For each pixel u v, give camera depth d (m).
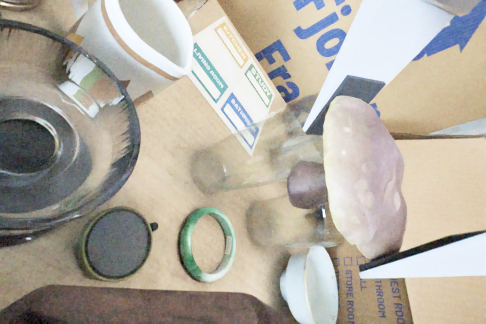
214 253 0.238
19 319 0.066
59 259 0.141
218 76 0.335
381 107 0.628
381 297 0.306
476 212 0.284
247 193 0.311
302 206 0.090
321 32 0.540
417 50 0.079
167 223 0.207
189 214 0.228
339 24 0.519
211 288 0.222
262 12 0.542
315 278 0.337
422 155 0.366
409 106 0.606
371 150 0.062
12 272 0.123
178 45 0.170
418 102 0.592
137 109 0.217
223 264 0.235
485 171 0.320
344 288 0.341
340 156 0.060
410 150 0.378
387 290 0.307
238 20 0.567
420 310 0.230
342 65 0.081
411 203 0.314
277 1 0.519
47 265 0.136
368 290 0.321
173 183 0.225
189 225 0.211
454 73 0.524
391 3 0.064
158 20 0.168
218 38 0.368
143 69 0.138
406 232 0.288
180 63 0.160
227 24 0.407
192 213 0.224
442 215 0.292
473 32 0.464
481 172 0.321
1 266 0.121
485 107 0.557
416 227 0.289
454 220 0.284
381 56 0.079
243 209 0.294
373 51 0.077
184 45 0.164
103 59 0.133
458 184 0.317
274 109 0.456
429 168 0.346
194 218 0.217
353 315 0.312
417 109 0.606
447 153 0.357
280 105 0.486
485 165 0.327
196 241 0.225
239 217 0.284
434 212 0.297
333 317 0.293
